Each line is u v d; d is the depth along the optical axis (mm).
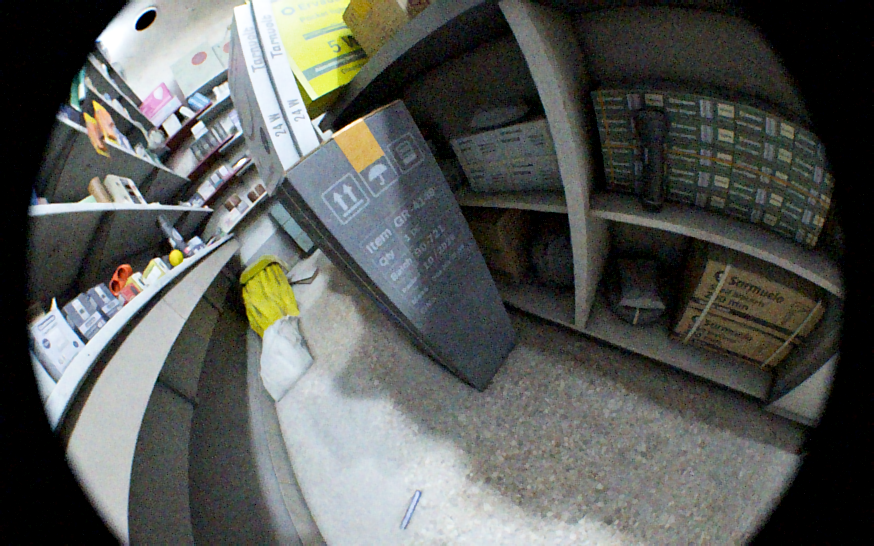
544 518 311
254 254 2179
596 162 338
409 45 222
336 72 318
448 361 506
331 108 449
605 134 251
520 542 285
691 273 292
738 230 133
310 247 2344
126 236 371
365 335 1055
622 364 476
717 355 252
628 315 440
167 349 281
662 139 164
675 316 357
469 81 480
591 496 298
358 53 327
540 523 305
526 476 412
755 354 148
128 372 135
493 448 503
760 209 91
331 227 267
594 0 116
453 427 595
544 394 544
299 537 351
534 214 720
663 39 116
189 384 534
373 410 750
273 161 290
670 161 195
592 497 295
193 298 529
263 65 188
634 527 176
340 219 272
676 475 201
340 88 351
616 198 302
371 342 1004
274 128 240
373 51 302
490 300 529
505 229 604
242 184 1885
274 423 853
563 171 277
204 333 883
